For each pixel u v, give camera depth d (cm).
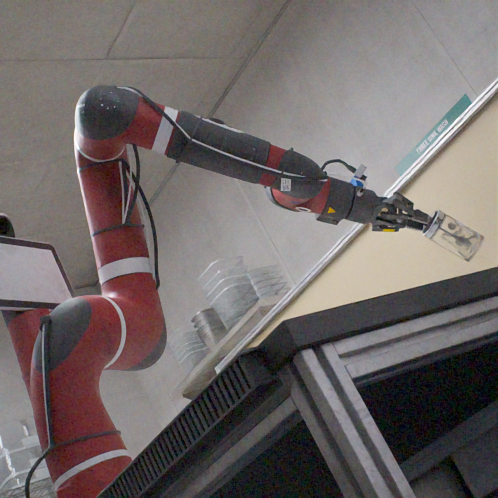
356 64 359.9
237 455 113.1
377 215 200.2
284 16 386.4
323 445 101.1
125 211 182.4
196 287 459.6
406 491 98.1
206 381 429.6
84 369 160.9
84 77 362.7
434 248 250.4
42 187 417.5
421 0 332.3
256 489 176.2
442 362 150.9
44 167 404.4
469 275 122.6
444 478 271.1
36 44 333.1
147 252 186.3
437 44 329.4
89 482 154.3
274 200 194.7
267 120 403.2
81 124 176.8
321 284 285.4
